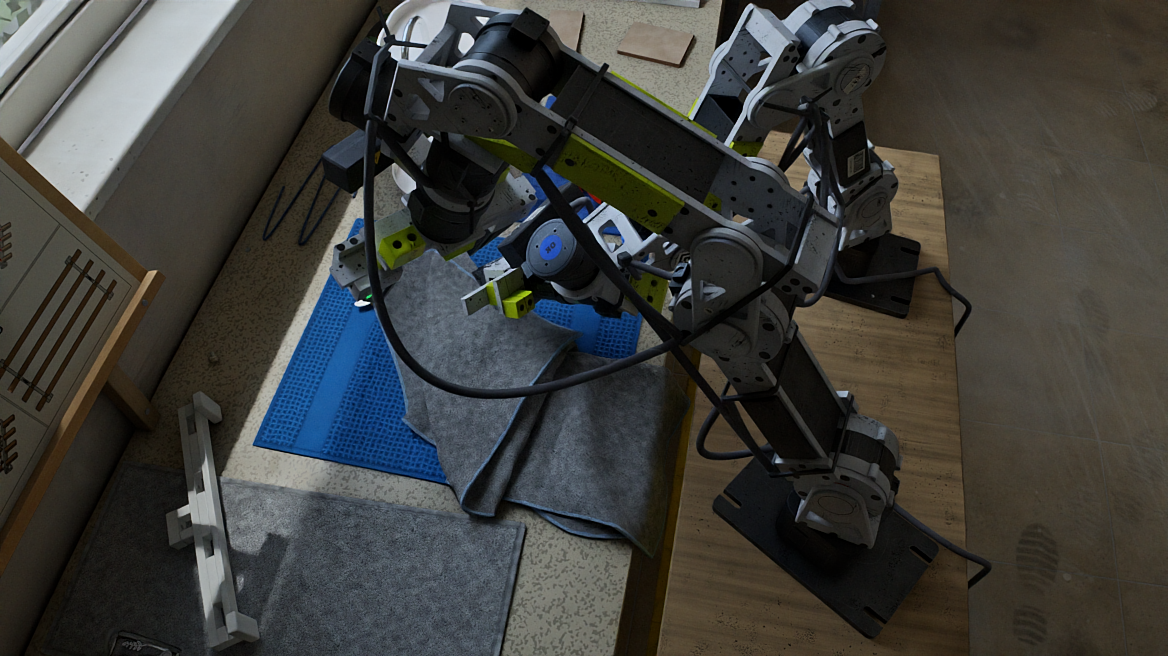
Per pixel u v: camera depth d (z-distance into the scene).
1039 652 1.533
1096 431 1.807
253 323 1.060
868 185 0.879
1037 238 2.140
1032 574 1.624
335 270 0.655
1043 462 1.767
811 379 0.681
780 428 0.666
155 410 0.969
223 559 0.849
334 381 1.005
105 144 0.836
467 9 0.546
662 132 0.536
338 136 1.261
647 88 1.311
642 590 1.631
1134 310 1.999
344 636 0.828
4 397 0.617
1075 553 1.645
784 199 0.556
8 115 0.811
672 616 0.809
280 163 1.248
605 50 1.370
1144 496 1.711
